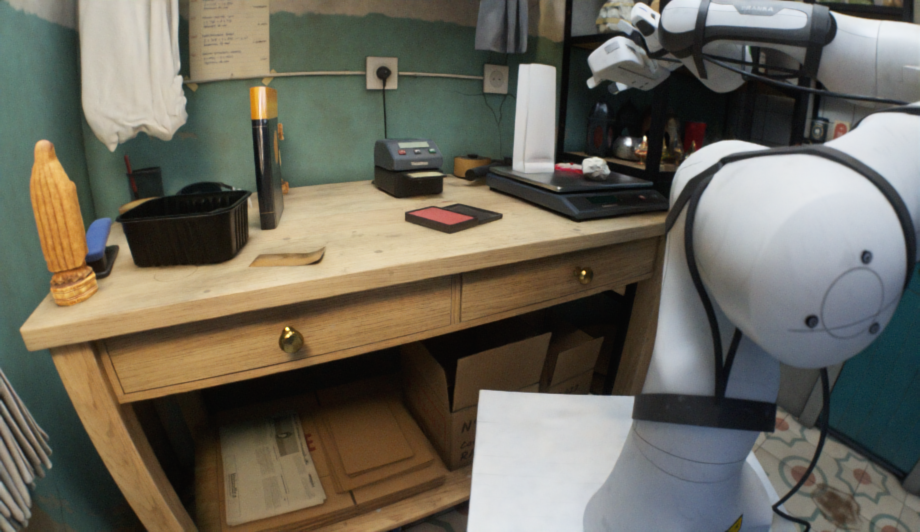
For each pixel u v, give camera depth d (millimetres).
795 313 151
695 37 456
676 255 301
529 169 912
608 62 631
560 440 508
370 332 596
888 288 130
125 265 498
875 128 176
